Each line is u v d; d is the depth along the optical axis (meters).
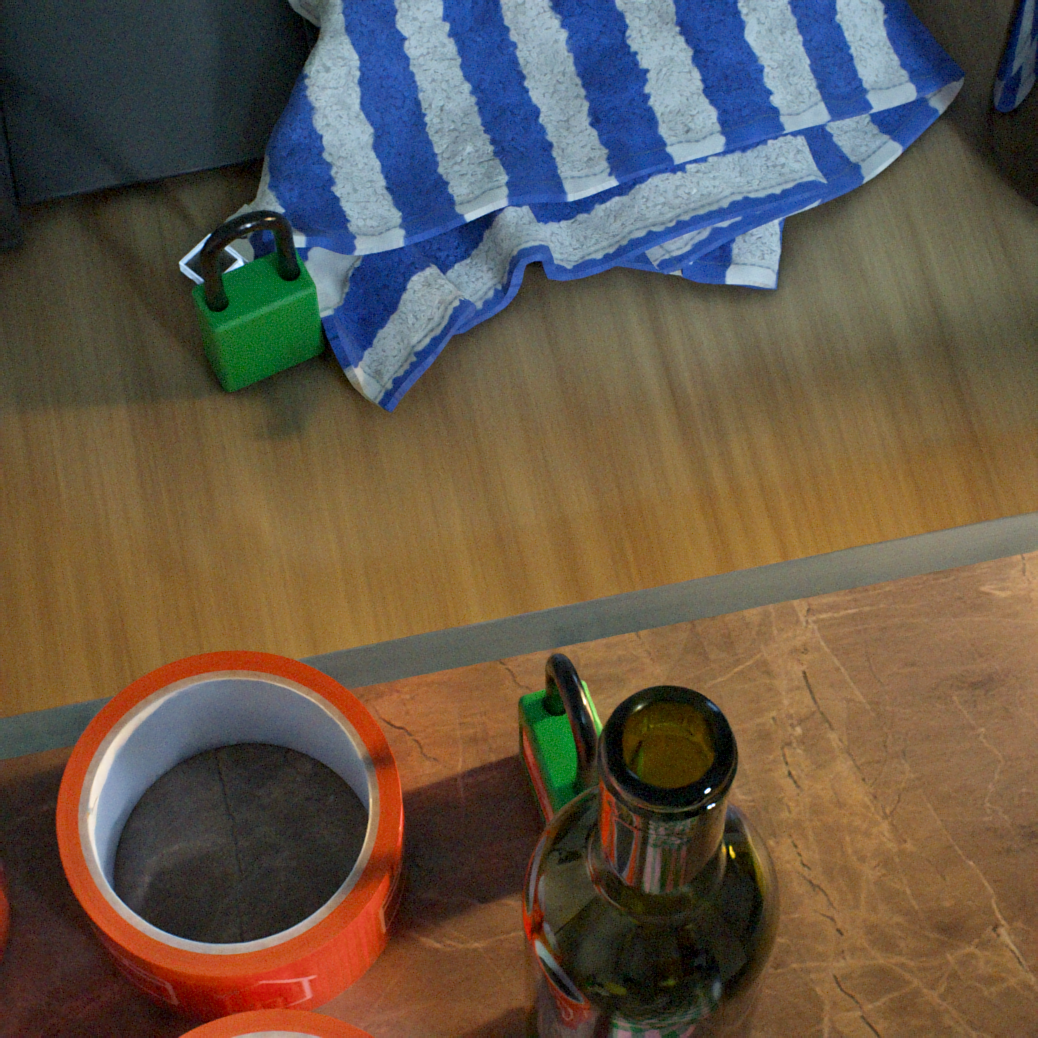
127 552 0.948
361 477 0.959
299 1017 0.747
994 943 0.805
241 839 0.821
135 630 0.936
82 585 0.943
